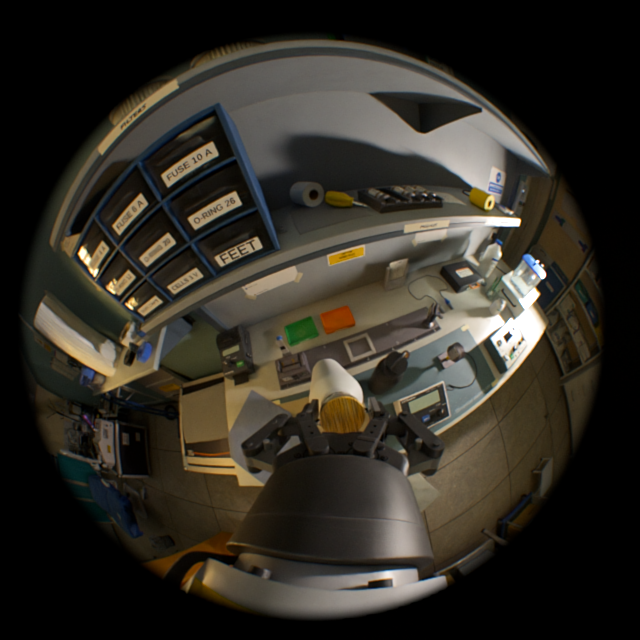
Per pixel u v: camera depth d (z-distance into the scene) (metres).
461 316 0.554
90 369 0.327
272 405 0.553
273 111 0.162
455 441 0.870
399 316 0.628
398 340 0.565
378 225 0.246
